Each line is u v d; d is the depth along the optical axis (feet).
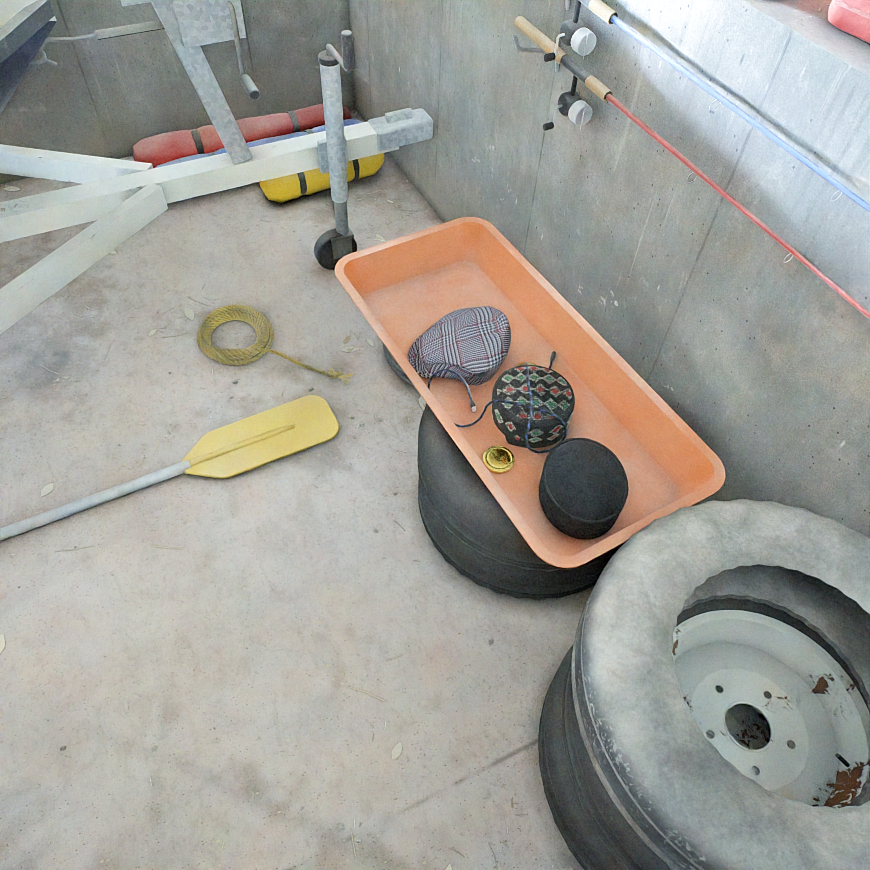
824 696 4.314
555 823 4.691
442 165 8.232
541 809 4.876
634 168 5.239
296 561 5.943
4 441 6.587
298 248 8.380
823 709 4.312
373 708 5.246
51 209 6.451
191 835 4.719
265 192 8.719
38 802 4.808
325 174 8.790
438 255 6.332
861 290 3.885
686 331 5.307
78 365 7.176
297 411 6.824
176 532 6.072
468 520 5.011
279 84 9.575
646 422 5.186
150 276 8.008
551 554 4.333
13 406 6.837
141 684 5.299
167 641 5.501
